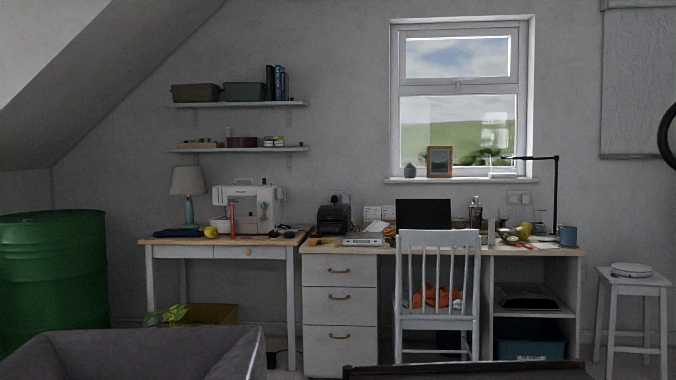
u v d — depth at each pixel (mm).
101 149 3646
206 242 3033
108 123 3626
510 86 3502
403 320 2638
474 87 3525
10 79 2665
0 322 2933
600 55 3275
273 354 3188
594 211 3358
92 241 3047
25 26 2633
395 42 3551
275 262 3593
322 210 3263
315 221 3541
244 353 1479
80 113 3333
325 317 2888
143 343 1625
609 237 3362
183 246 3091
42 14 2619
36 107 2905
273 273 3601
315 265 2868
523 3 3293
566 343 2927
